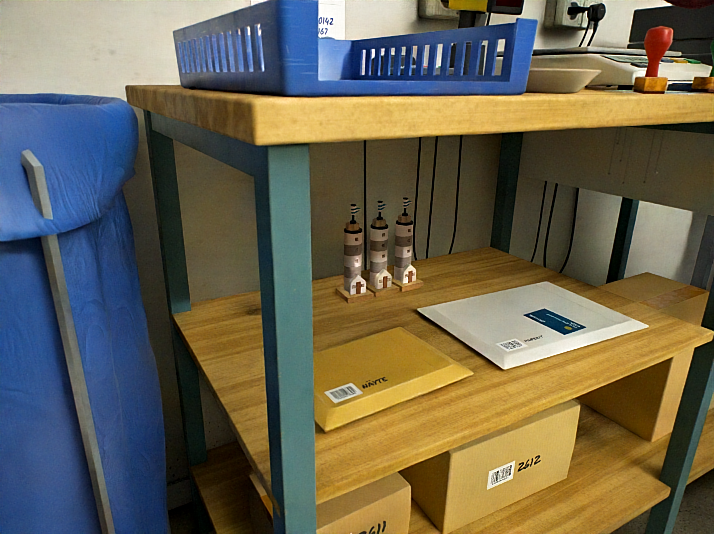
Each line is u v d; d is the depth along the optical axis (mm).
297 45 368
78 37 816
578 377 738
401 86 421
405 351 759
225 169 996
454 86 447
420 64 621
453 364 725
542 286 1025
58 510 474
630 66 847
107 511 483
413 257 1299
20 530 457
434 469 877
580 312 912
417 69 627
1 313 400
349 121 374
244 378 727
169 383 1075
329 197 1127
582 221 1591
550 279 1101
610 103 509
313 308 950
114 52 846
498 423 650
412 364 724
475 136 1278
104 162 443
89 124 422
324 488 534
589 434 1146
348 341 832
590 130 1059
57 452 459
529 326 858
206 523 1100
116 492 520
